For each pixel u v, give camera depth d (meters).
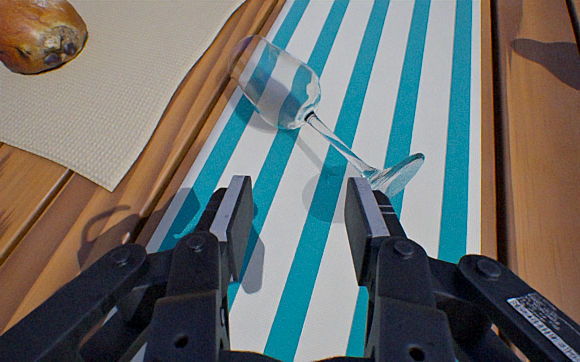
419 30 0.328
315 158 0.248
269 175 0.241
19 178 0.251
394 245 0.073
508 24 0.330
